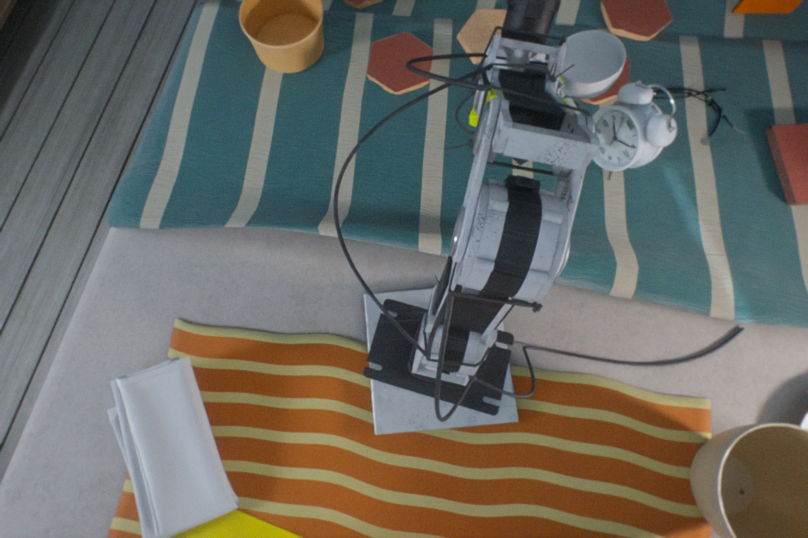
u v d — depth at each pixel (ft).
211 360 2.304
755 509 2.054
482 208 1.028
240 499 2.127
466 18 2.869
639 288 2.304
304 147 2.625
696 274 2.327
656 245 2.412
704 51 2.771
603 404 2.223
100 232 4.467
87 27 5.150
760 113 2.651
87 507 2.133
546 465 2.152
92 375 2.299
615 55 2.306
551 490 2.122
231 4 2.909
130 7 5.221
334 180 2.565
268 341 2.326
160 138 2.644
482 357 1.662
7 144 4.748
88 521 2.116
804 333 2.315
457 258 1.119
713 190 2.521
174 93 2.726
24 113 4.849
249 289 2.413
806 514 1.924
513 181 1.108
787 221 2.466
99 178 4.628
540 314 2.357
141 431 2.015
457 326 1.634
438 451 2.175
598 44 2.347
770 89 2.694
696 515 2.085
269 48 2.549
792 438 1.922
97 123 4.816
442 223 2.438
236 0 2.928
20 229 4.484
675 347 2.304
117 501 2.139
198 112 2.679
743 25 2.828
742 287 2.327
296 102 2.708
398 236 2.274
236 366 2.295
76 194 4.582
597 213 2.487
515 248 1.010
